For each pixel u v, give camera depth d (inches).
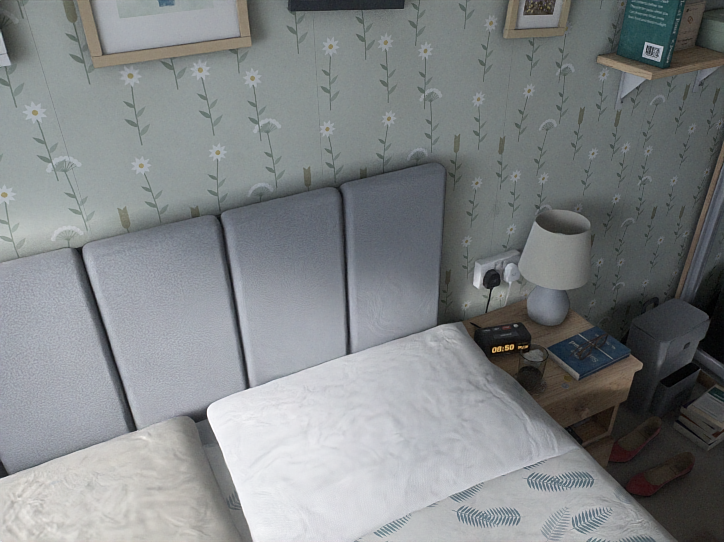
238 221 54.01
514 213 73.43
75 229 51.36
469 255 73.55
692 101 77.71
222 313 57.88
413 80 58.59
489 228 72.81
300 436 52.42
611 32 66.42
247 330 60.25
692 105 78.08
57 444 56.90
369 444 51.42
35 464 56.91
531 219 75.25
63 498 48.56
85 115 47.43
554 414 67.31
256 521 48.41
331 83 55.07
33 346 51.16
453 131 63.59
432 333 64.66
